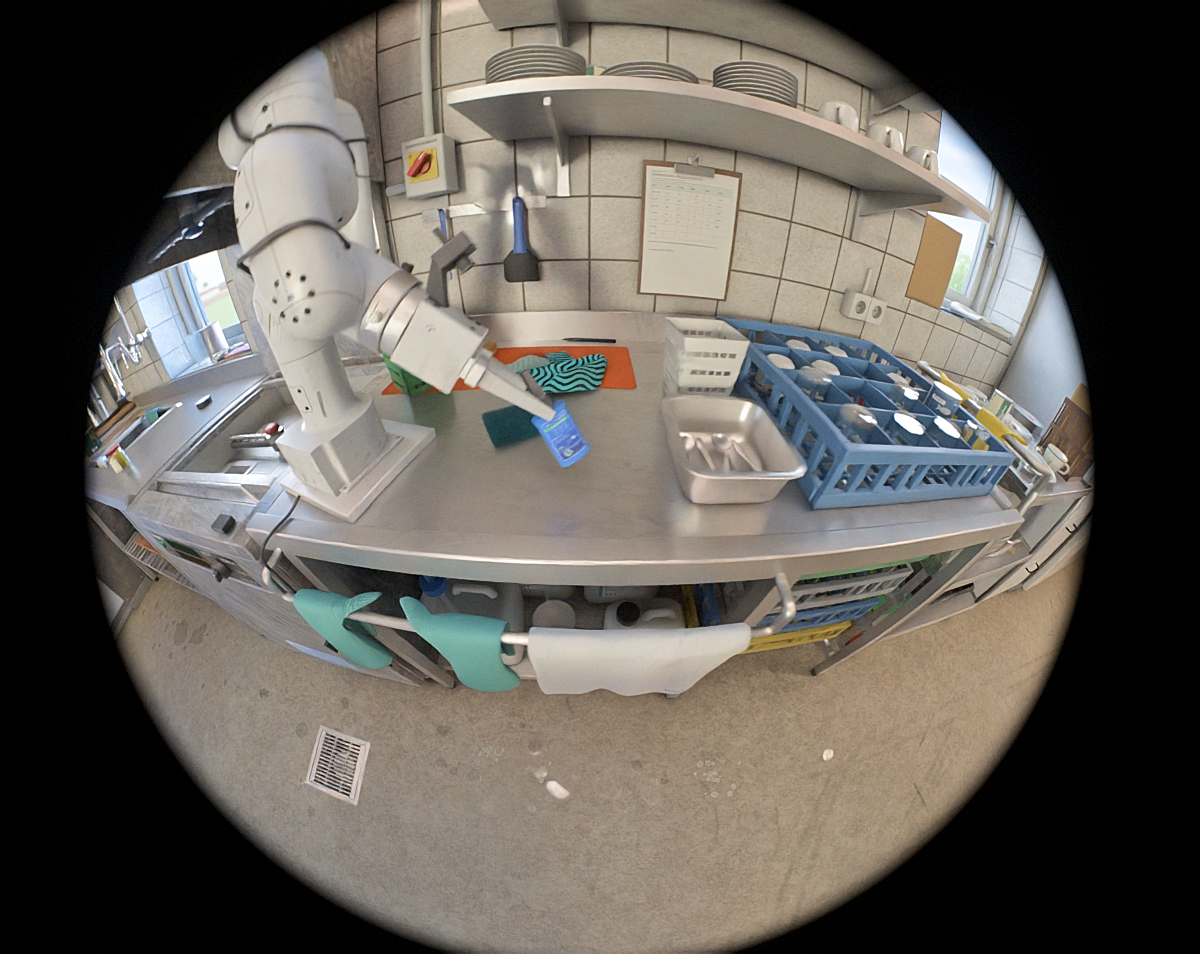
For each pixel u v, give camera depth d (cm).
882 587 59.5
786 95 25.9
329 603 32.4
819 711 78.0
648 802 64.2
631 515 36.8
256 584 39.0
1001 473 33.2
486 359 30.5
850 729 70.7
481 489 39.8
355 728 73.2
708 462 41.8
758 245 63.2
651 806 63.2
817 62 28.7
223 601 54.9
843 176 43.9
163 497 35.7
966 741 50.7
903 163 25.9
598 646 31.7
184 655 70.1
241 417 68.0
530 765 72.7
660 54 35.4
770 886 38.8
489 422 51.0
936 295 62.7
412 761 69.1
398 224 60.0
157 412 70.9
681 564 30.4
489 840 54.3
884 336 73.7
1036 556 61.8
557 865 50.1
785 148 39.2
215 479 40.3
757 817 56.5
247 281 57.6
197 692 61.5
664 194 56.7
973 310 77.1
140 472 41.2
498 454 45.0
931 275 59.2
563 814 61.9
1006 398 48.1
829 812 52.0
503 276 70.9
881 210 44.9
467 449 45.9
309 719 71.2
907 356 76.5
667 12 25.2
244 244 12.5
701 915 35.8
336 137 14.2
